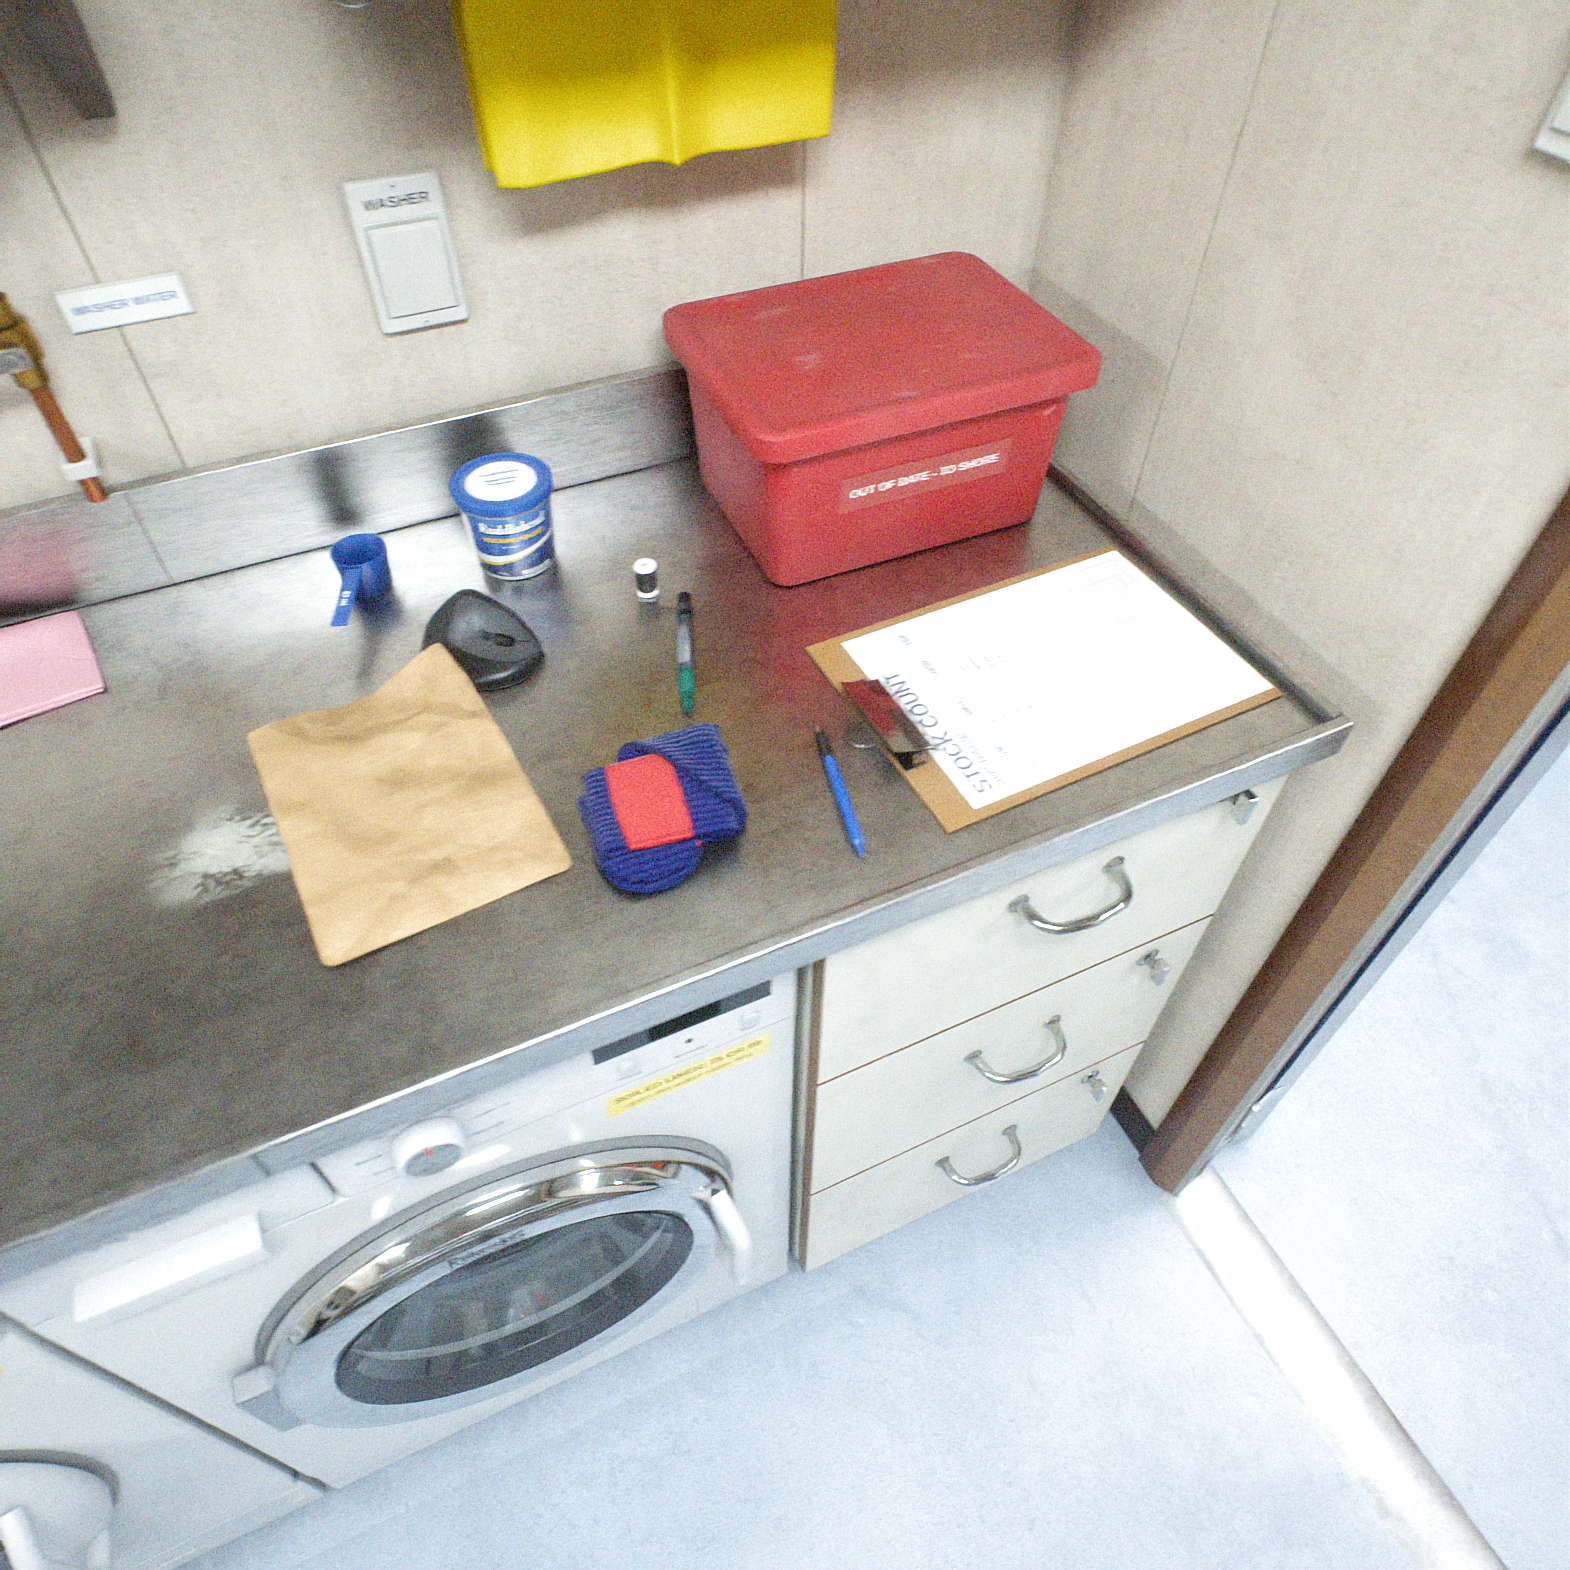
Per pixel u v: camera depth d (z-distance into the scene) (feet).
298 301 2.935
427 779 2.738
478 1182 2.993
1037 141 3.530
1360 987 4.126
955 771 2.752
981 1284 4.810
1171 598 3.204
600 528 3.449
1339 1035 5.618
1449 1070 5.490
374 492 3.323
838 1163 3.792
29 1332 2.571
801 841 2.617
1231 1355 4.623
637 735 2.849
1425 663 2.891
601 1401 4.504
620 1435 4.423
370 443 3.211
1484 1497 4.288
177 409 2.995
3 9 2.302
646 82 2.665
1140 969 3.716
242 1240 2.487
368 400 3.199
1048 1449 4.394
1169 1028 4.635
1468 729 2.780
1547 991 5.792
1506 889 6.232
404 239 2.872
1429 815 3.000
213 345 2.922
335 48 2.586
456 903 2.487
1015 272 3.848
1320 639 3.195
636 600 3.214
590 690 2.961
